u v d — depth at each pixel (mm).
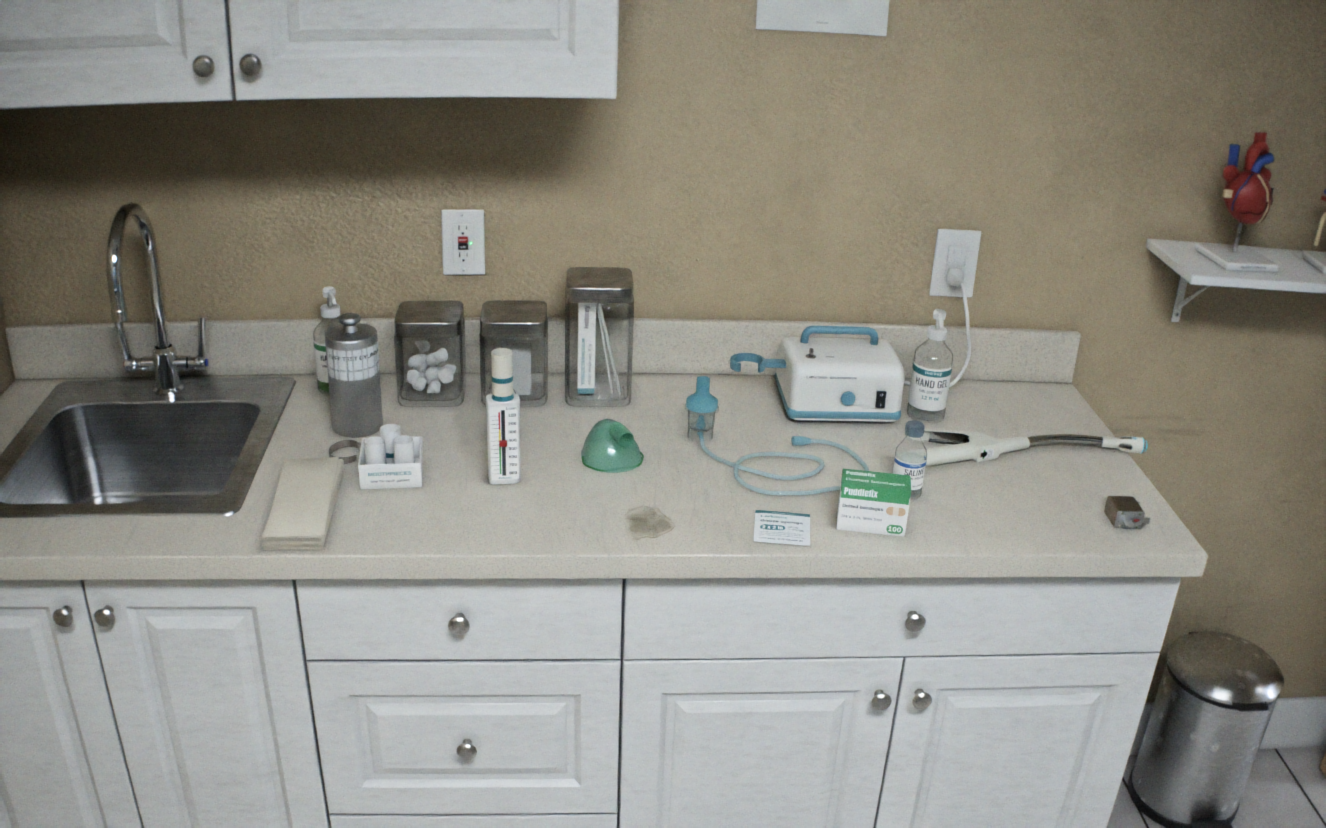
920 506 1932
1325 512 2598
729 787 2048
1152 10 2032
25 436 2007
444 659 1877
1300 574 2678
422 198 2121
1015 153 2153
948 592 1882
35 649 1813
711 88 2062
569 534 1815
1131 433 2463
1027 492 1989
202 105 2002
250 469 1932
